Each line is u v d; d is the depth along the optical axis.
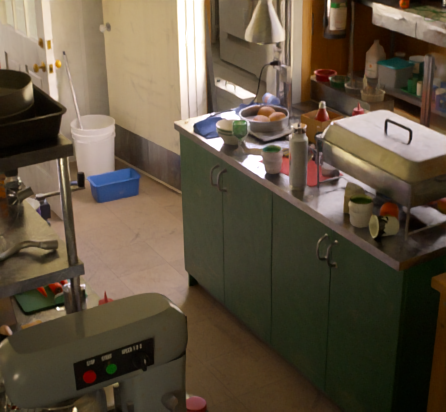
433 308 3.167
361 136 3.252
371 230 3.166
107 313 1.860
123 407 1.987
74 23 5.882
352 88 4.253
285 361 4.034
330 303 3.460
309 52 4.401
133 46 5.649
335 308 3.437
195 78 5.397
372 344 3.271
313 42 6.963
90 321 1.833
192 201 4.338
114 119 6.107
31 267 2.043
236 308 4.190
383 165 3.129
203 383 3.896
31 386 1.726
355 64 7.291
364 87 4.269
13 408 2.184
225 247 4.142
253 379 3.917
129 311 1.866
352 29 7.026
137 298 1.914
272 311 3.888
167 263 4.887
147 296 1.921
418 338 3.185
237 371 3.973
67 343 1.760
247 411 3.714
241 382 3.898
